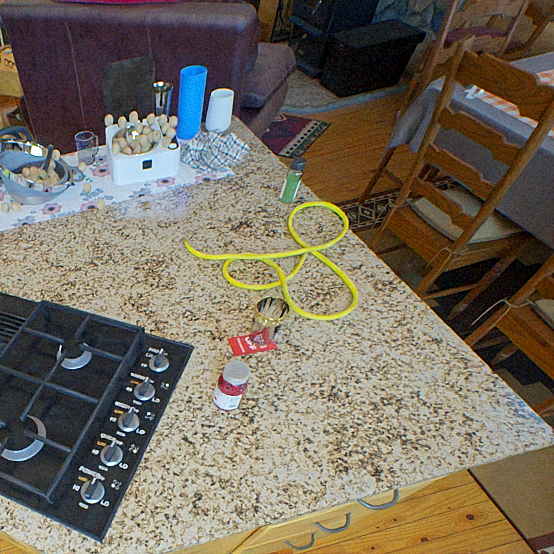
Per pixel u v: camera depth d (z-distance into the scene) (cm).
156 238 108.1
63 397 82.6
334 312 88.0
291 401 77.4
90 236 111.6
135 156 117.0
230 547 113.1
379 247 228.9
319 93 323.8
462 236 146.9
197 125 130.0
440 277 212.1
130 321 93.0
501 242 154.4
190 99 123.0
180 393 81.1
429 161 149.7
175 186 120.0
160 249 105.5
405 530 149.2
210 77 194.0
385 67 303.3
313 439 72.8
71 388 83.6
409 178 160.2
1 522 70.7
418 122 175.1
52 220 117.6
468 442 69.5
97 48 208.4
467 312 198.2
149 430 76.4
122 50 203.4
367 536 149.5
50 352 89.4
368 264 94.7
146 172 120.8
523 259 212.7
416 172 157.9
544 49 242.3
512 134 142.3
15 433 76.3
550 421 164.6
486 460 67.7
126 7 190.7
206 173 121.9
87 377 84.7
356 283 91.9
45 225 116.6
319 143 294.0
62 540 67.9
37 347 90.6
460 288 176.1
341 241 99.8
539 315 134.7
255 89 209.4
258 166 121.2
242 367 70.0
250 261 99.5
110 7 193.2
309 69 339.1
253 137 130.4
